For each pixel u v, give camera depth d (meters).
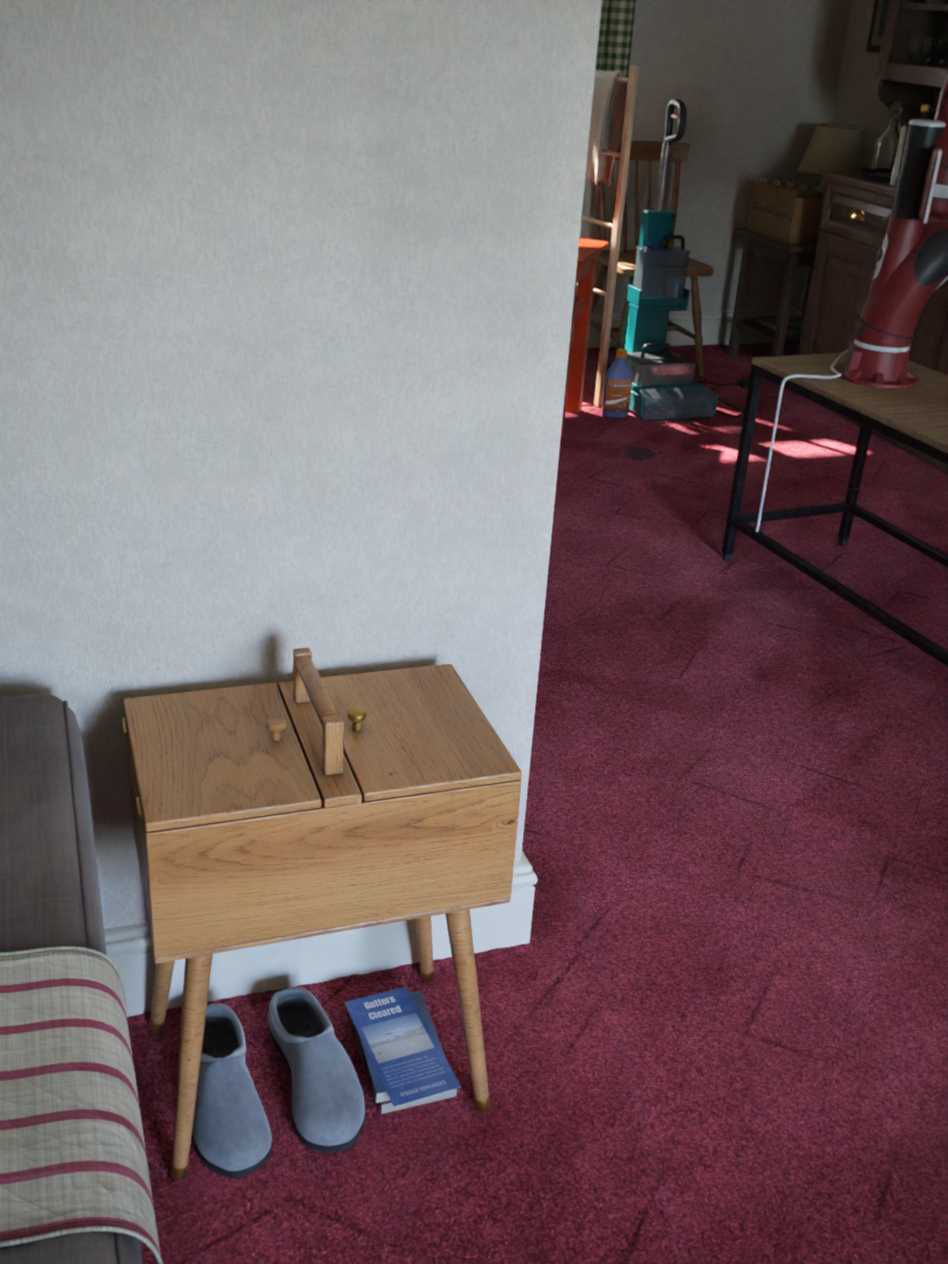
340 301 1.511
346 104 1.415
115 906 1.792
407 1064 1.773
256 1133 1.643
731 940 2.107
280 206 1.440
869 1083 1.842
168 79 1.345
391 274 1.517
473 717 1.614
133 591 1.590
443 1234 1.576
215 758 1.494
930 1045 1.918
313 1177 1.639
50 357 1.432
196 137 1.380
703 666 2.978
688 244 5.572
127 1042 1.092
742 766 2.594
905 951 2.109
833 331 4.900
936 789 2.561
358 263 1.498
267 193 1.430
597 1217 1.611
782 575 3.489
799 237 5.155
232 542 1.604
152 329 1.455
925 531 3.858
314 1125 1.662
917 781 2.584
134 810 1.590
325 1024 1.805
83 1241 0.875
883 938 2.135
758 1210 1.635
